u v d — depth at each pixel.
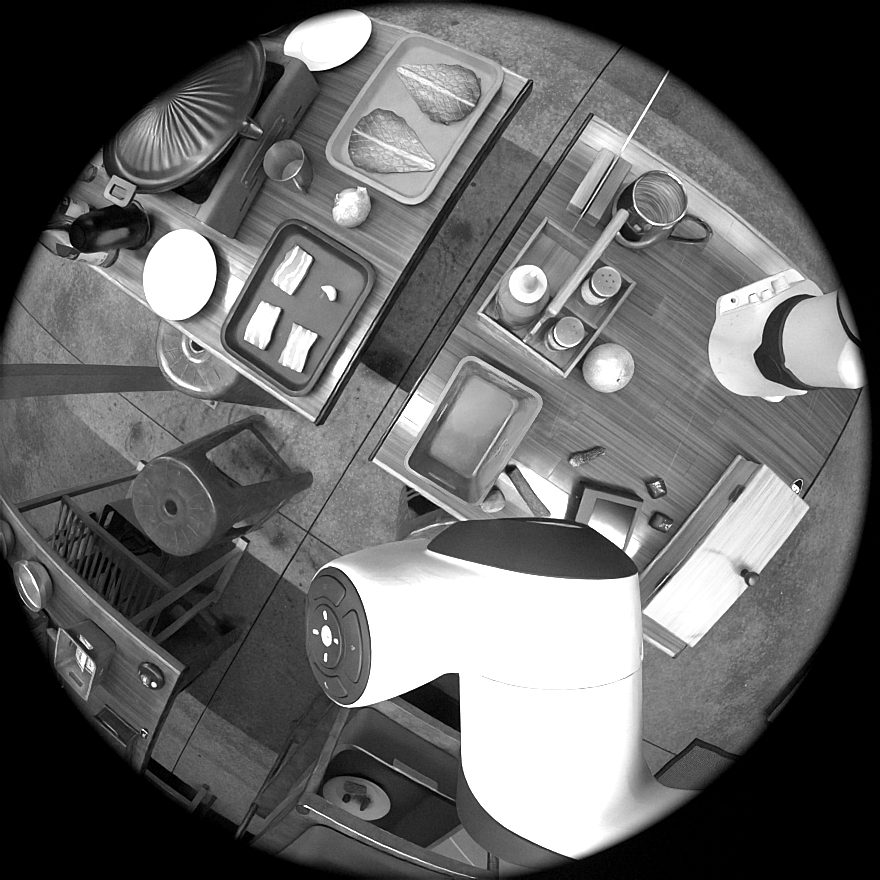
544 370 0.578
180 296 0.625
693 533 0.554
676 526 0.587
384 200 0.569
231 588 1.557
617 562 0.172
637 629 0.168
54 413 1.557
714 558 0.525
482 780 0.163
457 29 1.140
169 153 0.463
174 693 0.767
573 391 0.578
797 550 1.260
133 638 0.756
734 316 0.495
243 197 0.555
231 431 1.227
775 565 1.279
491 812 0.156
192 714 1.707
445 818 0.838
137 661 0.766
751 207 1.118
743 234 0.512
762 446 0.553
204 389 0.951
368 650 0.168
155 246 0.603
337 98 0.552
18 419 1.599
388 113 0.540
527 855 0.139
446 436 0.608
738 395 0.548
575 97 1.139
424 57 0.525
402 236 0.574
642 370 0.561
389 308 0.606
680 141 1.117
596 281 0.465
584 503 0.570
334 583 0.189
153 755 1.823
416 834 0.878
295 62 0.469
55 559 0.767
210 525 1.003
